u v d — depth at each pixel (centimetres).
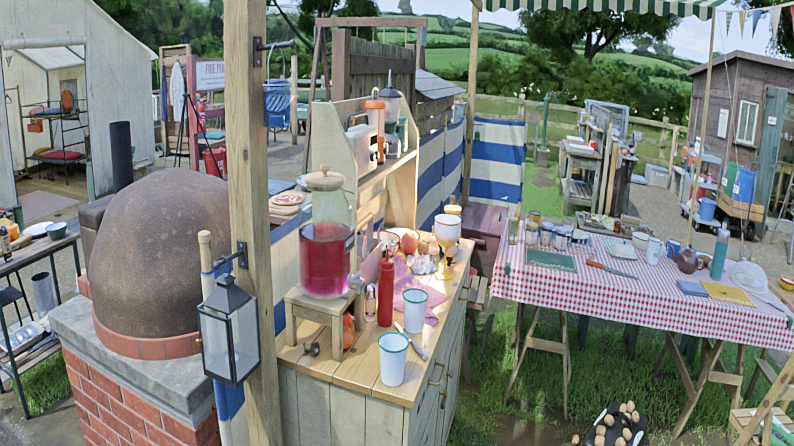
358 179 147.7
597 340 299.2
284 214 225.2
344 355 124.4
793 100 680.6
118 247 122.4
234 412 119.6
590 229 374.7
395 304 151.8
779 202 734.2
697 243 510.1
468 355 287.7
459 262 187.0
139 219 124.2
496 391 251.1
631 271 216.8
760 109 555.9
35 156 689.8
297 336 131.6
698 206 593.5
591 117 605.3
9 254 183.1
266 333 110.0
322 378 117.4
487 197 489.7
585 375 265.3
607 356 283.6
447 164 395.7
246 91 92.0
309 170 740.9
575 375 269.7
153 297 120.8
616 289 201.1
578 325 315.9
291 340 125.9
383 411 113.9
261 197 101.8
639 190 763.5
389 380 112.2
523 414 235.2
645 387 254.3
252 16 89.3
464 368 260.5
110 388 133.9
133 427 133.6
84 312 143.4
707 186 559.5
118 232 123.7
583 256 233.6
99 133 522.5
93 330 134.1
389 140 170.5
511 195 477.3
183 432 120.9
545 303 215.1
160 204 128.4
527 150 989.5
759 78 547.5
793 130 692.6
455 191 447.6
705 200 560.6
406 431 113.0
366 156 151.7
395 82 272.0
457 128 422.2
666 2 328.4
